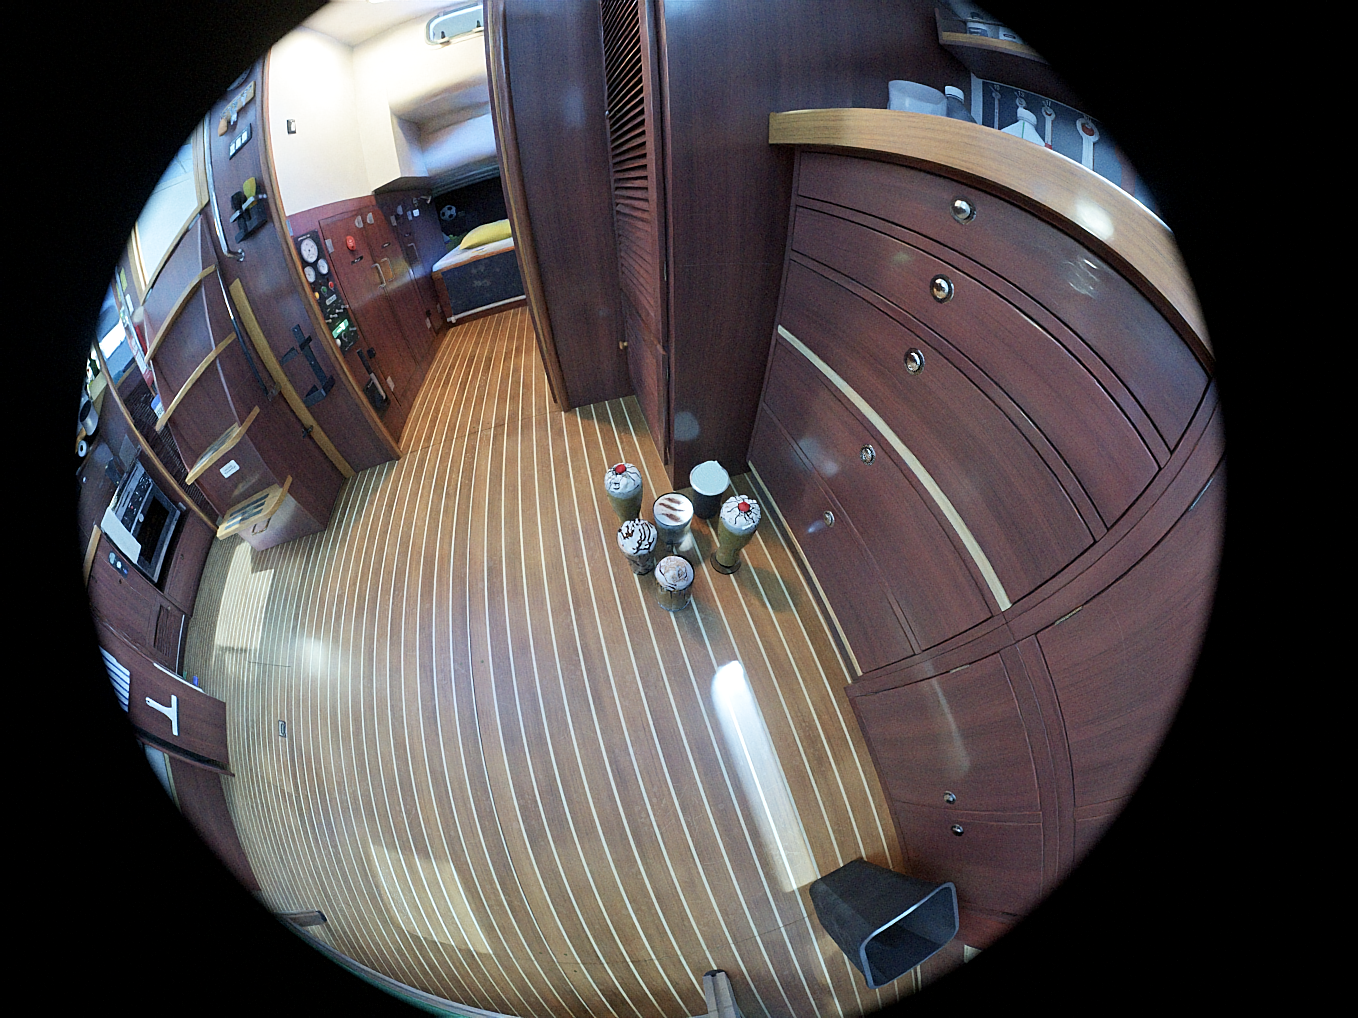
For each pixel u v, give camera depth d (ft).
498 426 3.813
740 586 2.474
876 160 0.716
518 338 5.361
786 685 1.956
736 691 1.970
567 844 1.261
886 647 1.426
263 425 1.916
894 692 1.335
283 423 2.259
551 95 1.350
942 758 0.862
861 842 1.041
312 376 2.328
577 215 2.304
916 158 0.490
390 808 1.172
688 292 1.700
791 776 1.524
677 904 0.925
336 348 2.287
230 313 1.126
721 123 0.963
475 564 2.657
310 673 1.771
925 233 0.701
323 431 2.843
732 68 0.699
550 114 1.497
